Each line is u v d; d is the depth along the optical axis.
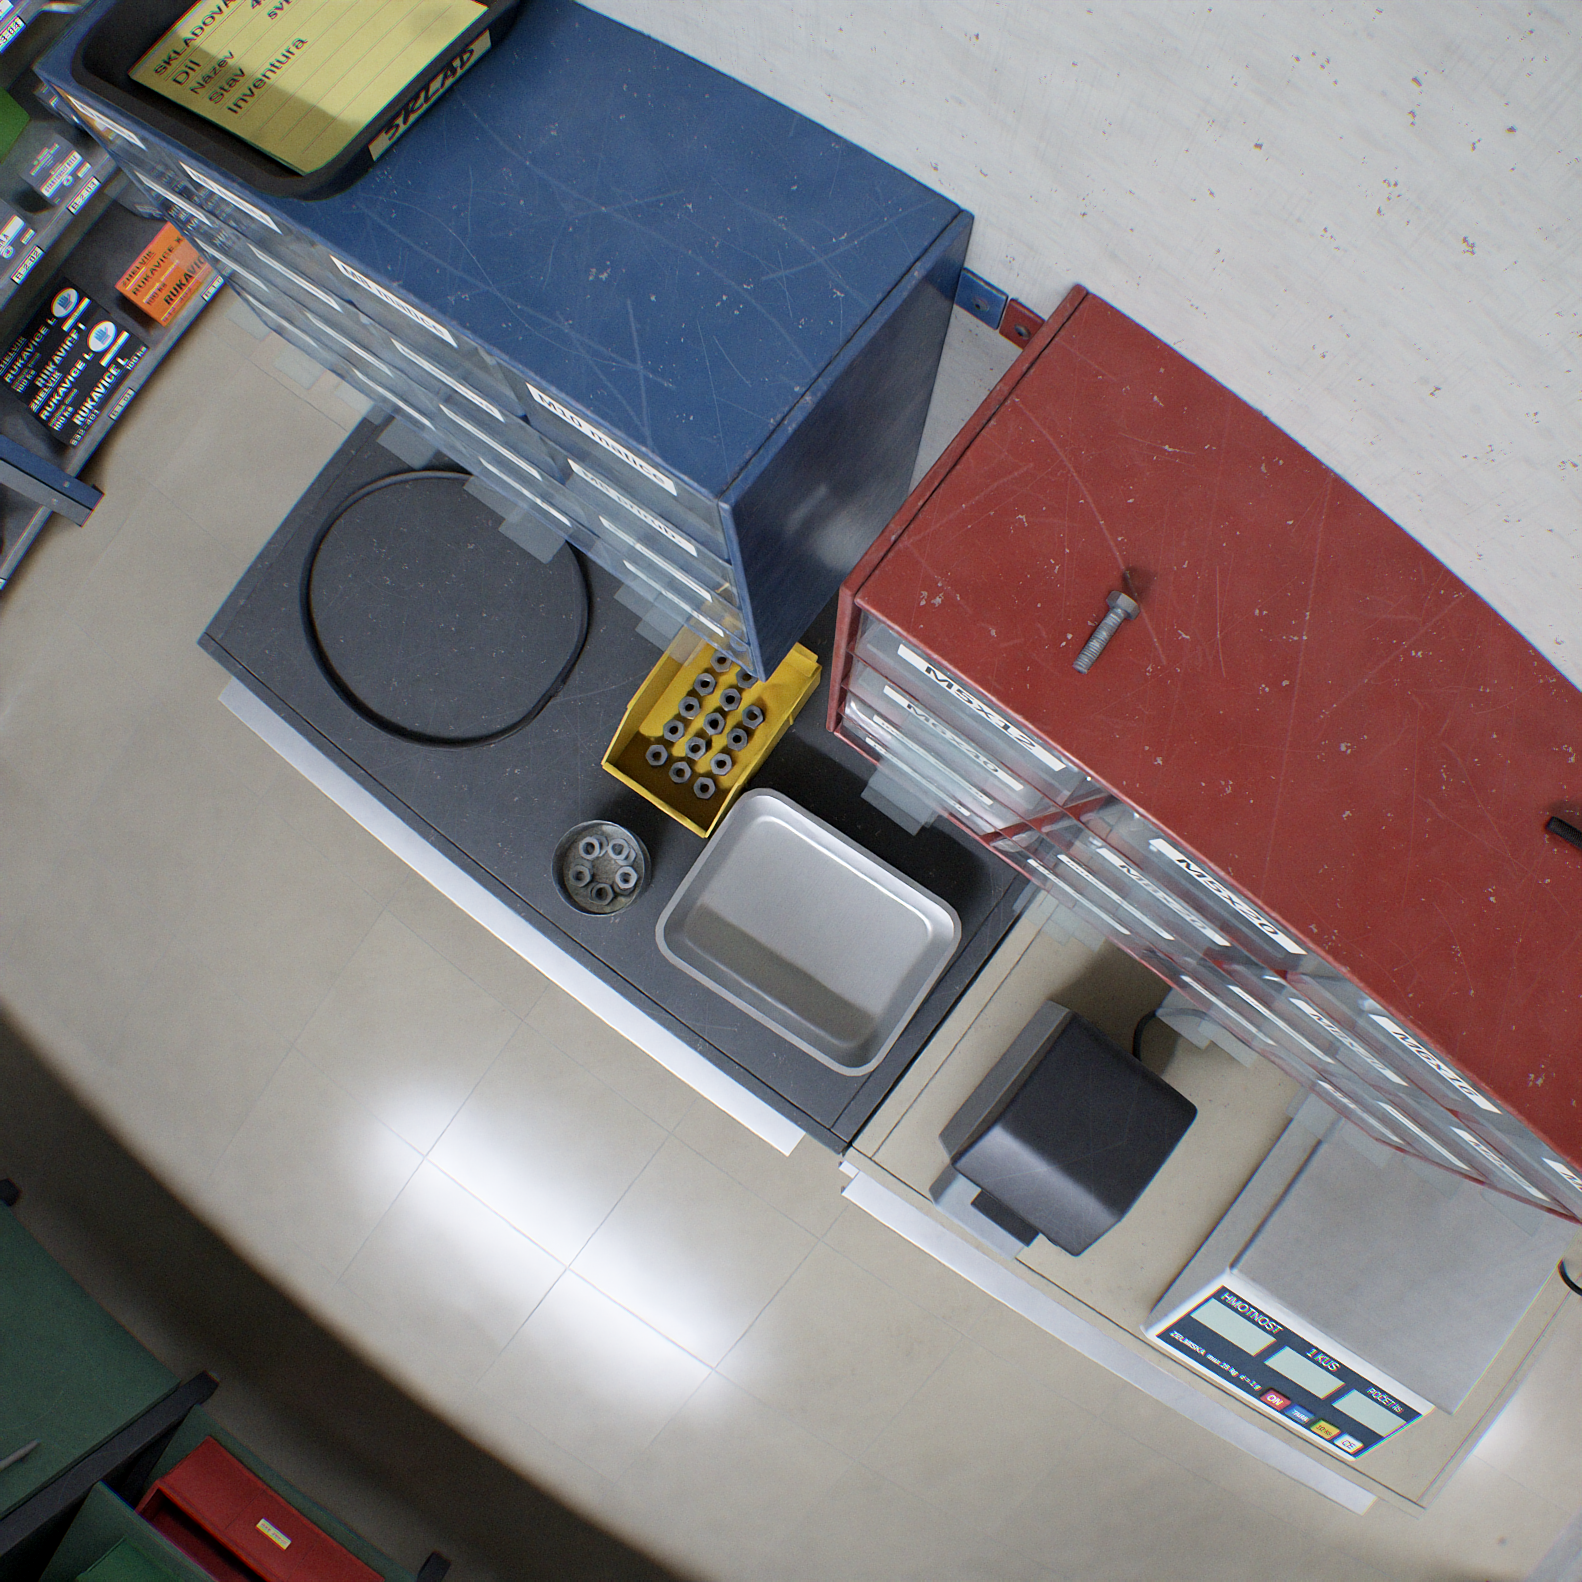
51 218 1.421
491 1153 1.871
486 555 1.019
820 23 0.349
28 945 1.899
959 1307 1.848
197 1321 1.838
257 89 0.409
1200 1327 0.902
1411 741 0.390
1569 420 0.282
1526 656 0.393
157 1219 1.855
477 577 1.017
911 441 0.618
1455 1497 1.799
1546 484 0.314
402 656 1.011
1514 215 0.234
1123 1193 0.837
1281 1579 1.789
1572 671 0.387
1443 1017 0.381
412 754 1.004
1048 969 0.987
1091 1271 0.964
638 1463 1.821
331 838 1.917
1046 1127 0.843
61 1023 1.886
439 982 1.896
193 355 1.999
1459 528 0.371
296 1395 1.827
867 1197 1.020
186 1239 1.852
